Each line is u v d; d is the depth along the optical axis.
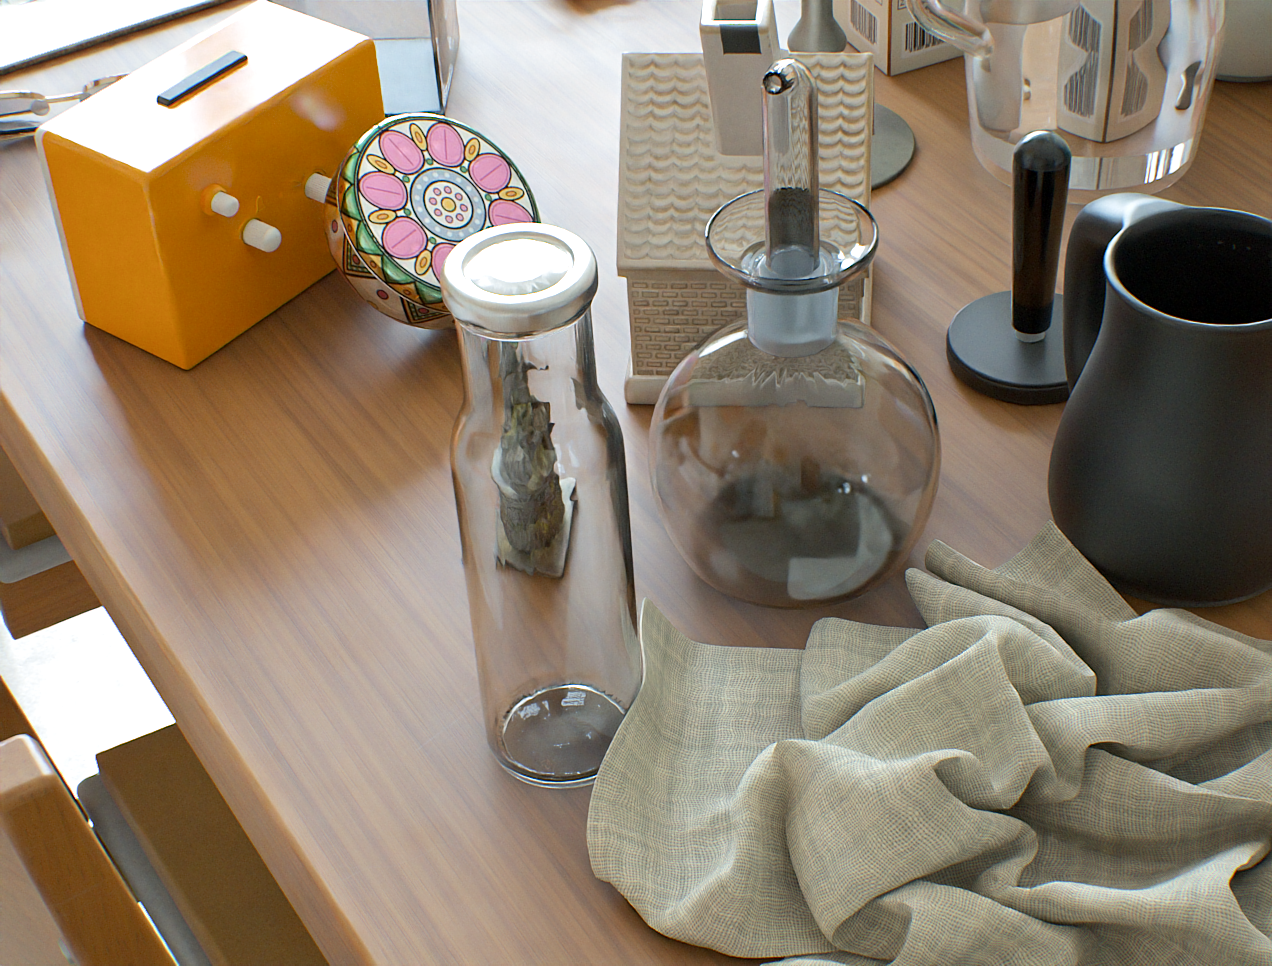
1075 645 0.785
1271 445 0.781
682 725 0.785
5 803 0.614
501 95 1.118
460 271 0.663
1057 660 0.742
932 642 0.759
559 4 1.186
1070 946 0.680
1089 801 0.721
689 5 1.178
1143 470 0.790
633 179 0.882
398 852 0.751
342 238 0.935
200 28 1.186
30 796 0.617
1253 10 1.053
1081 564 0.823
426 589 0.848
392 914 0.731
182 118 0.929
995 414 0.909
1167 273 0.816
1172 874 0.705
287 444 0.917
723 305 0.894
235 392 0.945
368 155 0.940
